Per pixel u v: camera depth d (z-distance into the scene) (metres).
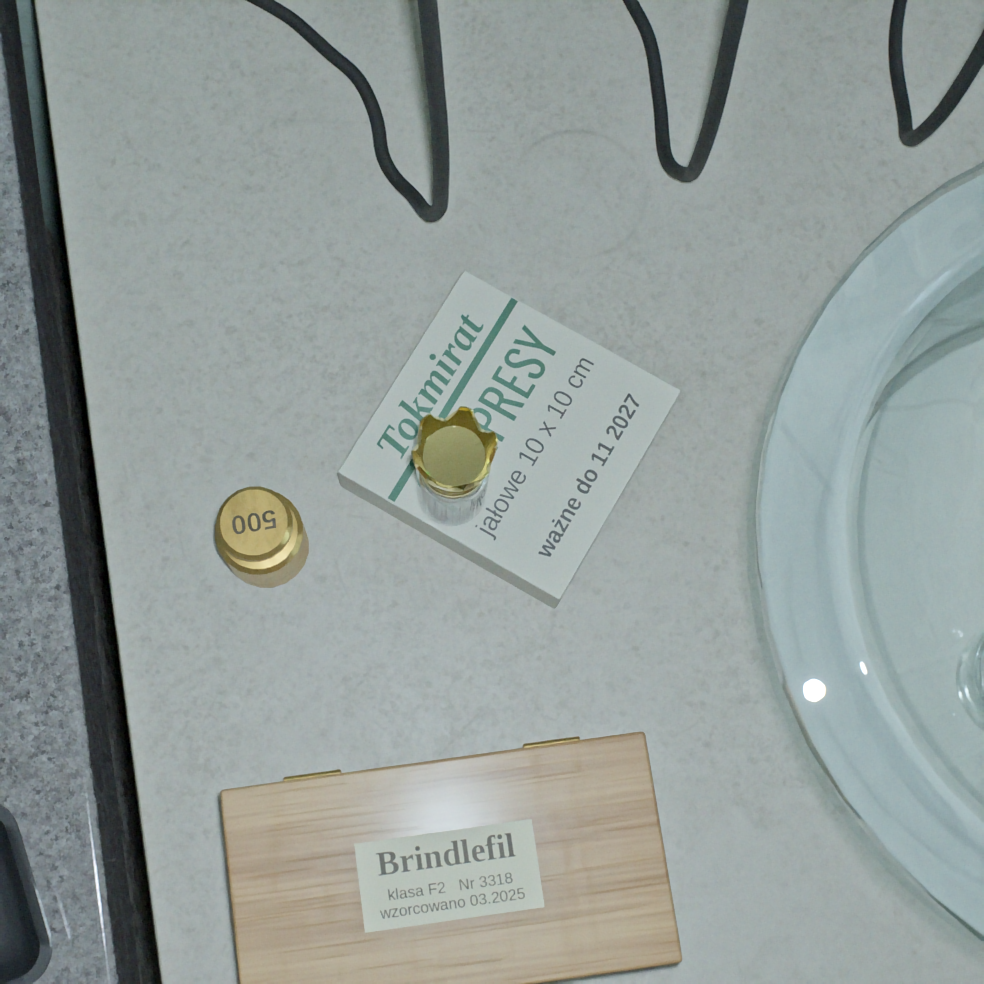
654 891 0.648
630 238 0.786
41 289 0.803
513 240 0.785
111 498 0.753
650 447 0.762
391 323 0.775
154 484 0.755
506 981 0.639
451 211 0.788
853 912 0.714
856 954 0.710
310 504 0.754
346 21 0.811
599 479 0.727
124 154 0.793
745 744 0.731
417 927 0.643
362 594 0.744
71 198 0.787
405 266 0.782
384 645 0.739
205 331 0.773
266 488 0.697
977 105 0.805
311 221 0.786
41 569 0.745
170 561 0.747
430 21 0.579
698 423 0.765
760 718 0.734
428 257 0.783
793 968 0.709
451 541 0.729
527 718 0.732
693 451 0.762
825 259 0.785
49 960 0.688
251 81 0.803
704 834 0.721
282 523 0.692
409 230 0.786
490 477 0.727
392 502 0.724
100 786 0.740
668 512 0.755
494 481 0.726
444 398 0.735
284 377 0.768
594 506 0.724
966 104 0.805
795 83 0.807
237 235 0.784
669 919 0.645
